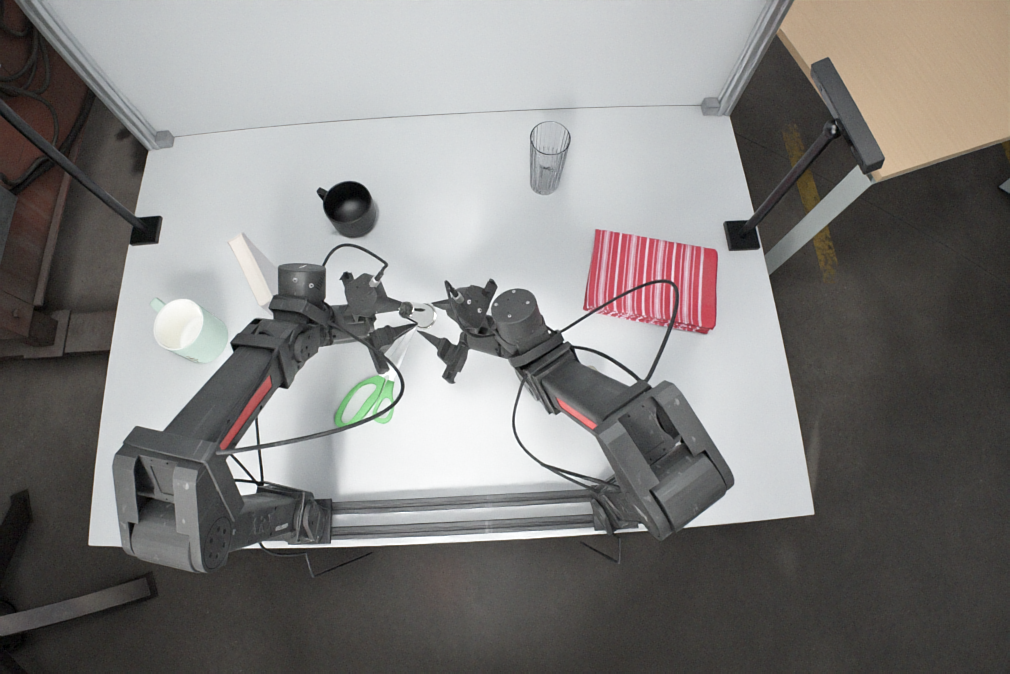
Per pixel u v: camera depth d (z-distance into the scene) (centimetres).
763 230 183.0
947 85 113.5
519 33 89.5
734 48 93.6
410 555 152.3
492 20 86.6
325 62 92.9
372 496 85.9
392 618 147.1
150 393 91.3
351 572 151.0
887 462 158.4
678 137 106.3
